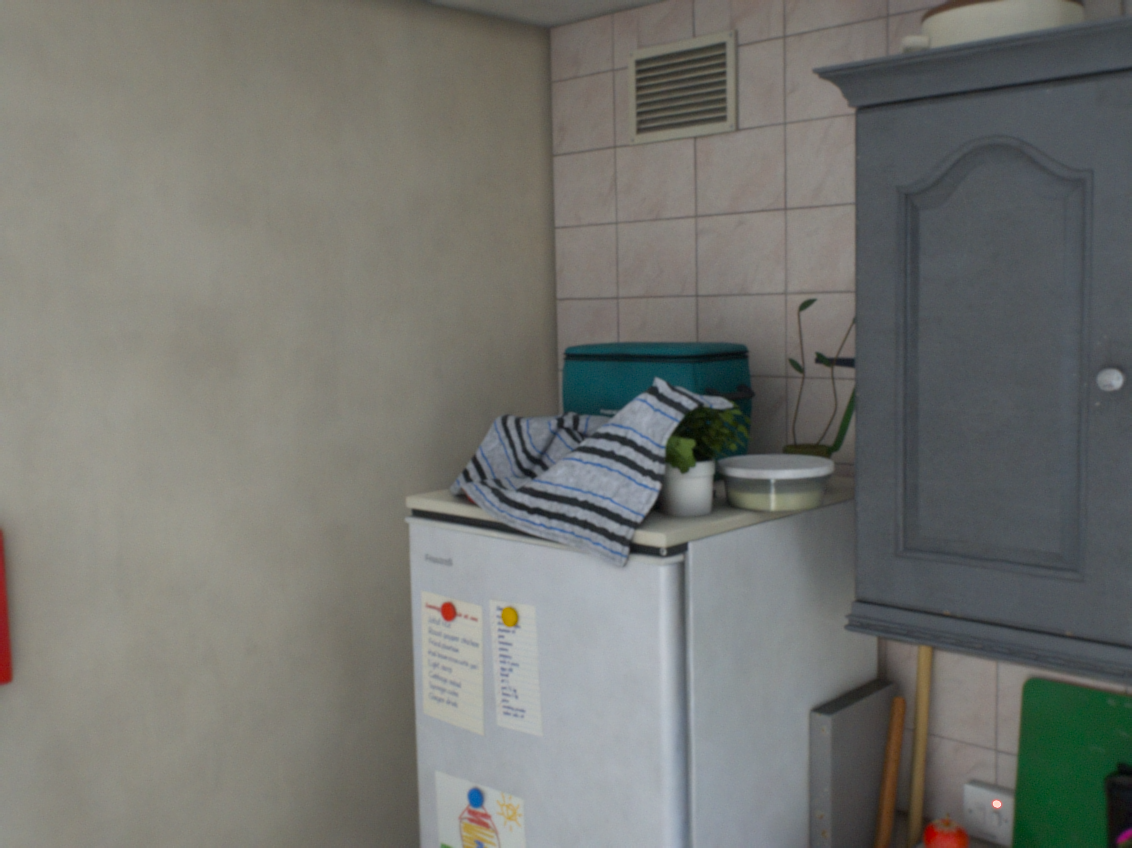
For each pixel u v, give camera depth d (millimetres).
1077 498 1552
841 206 2093
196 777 2004
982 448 1623
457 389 2387
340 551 2197
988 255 1594
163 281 1916
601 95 2445
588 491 1705
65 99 1786
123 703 1902
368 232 2207
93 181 1824
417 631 1987
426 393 2328
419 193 2290
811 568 1885
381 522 2263
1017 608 1608
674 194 2340
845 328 2109
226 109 1982
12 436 1754
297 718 2146
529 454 1989
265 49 2030
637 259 2418
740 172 2231
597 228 2484
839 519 1941
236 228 2007
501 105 2435
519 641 1815
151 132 1888
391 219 2244
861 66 1656
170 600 1953
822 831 1902
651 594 1630
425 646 1971
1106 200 1485
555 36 2517
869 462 1741
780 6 2141
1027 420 1577
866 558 1759
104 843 1891
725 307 2281
